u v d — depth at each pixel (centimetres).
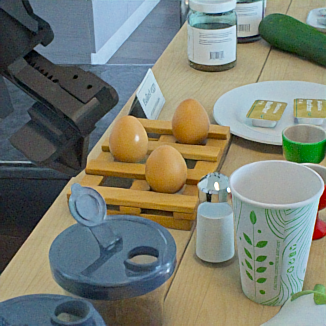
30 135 46.9
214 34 120.5
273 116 104.8
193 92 117.2
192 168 97.8
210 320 73.4
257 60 127.2
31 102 237.2
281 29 127.8
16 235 230.9
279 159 99.2
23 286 78.5
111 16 324.9
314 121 104.9
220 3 119.2
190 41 123.1
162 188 86.5
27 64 47.3
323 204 82.0
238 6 130.7
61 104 45.0
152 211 87.0
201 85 119.4
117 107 232.8
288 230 70.4
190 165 98.5
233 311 74.4
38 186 254.5
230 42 122.1
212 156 94.1
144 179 91.1
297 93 112.9
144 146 92.8
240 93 112.4
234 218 73.8
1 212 241.8
